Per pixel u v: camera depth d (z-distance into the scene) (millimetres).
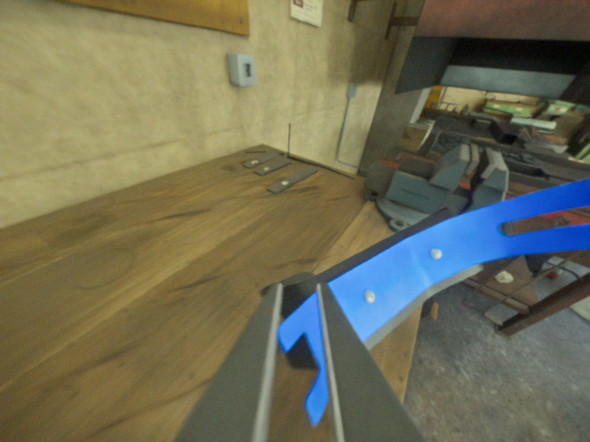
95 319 240
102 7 331
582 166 1106
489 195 340
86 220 375
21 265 290
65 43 326
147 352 218
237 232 383
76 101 362
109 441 166
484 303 1275
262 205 455
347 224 424
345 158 1721
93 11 335
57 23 312
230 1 483
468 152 356
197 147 591
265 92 712
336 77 1057
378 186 466
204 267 312
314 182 563
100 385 194
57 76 333
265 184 533
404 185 412
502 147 1259
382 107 1787
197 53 488
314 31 782
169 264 311
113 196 441
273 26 627
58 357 208
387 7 1194
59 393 187
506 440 788
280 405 192
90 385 193
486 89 2134
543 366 1008
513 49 1901
